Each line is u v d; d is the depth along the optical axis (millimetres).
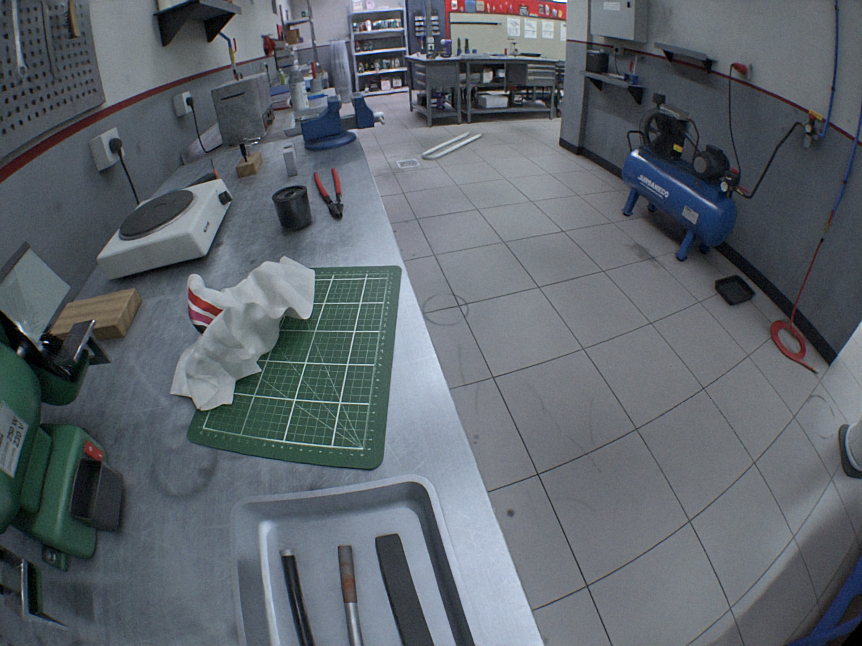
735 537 613
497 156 3363
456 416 322
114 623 108
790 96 1013
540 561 783
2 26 175
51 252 444
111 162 630
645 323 1515
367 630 164
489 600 181
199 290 358
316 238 597
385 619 172
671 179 1848
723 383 1151
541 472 1035
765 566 445
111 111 660
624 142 2701
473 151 3510
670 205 1875
